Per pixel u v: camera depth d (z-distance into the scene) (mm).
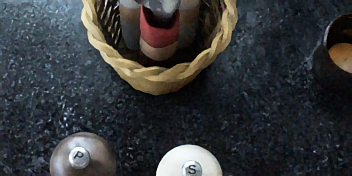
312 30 689
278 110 661
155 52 557
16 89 657
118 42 661
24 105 652
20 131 644
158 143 646
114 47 634
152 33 521
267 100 664
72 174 490
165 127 651
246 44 681
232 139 650
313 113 662
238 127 654
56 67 666
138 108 656
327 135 655
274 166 644
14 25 677
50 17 682
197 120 655
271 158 646
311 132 655
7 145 639
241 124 655
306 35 687
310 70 675
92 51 672
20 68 664
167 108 657
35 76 662
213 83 667
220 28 575
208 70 671
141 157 641
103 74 665
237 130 653
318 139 654
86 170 490
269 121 657
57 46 672
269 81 670
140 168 638
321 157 648
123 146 644
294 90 668
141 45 568
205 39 641
